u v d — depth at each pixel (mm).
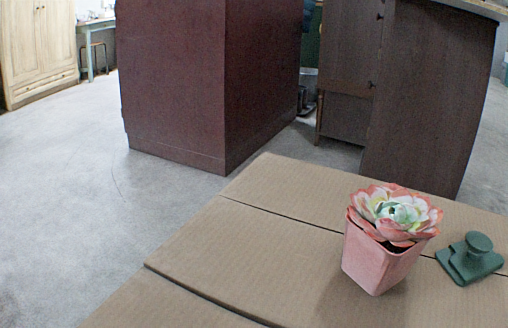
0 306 687
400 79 935
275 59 1641
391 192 290
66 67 2967
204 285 282
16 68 2347
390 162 1082
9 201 1191
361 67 1477
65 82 3024
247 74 1410
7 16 1995
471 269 283
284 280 293
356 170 1585
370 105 1554
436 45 832
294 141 1863
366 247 260
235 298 271
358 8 1340
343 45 1468
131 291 266
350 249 282
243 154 1592
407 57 891
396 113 994
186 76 1322
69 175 1436
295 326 246
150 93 1462
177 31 1236
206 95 1321
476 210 394
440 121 941
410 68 904
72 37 2890
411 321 242
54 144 1763
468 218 377
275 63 1654
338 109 1652
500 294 253
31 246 964
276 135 1929
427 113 949
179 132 1486
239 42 1268
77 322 728
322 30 1482
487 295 256
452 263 294
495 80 6076
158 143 1588
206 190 1380
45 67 2696
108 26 3185
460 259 298
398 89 954
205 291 276
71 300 793
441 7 751
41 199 1235
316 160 1663
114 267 945
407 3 805
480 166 1706
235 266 307
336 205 404
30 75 2545
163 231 1128
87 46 3018
